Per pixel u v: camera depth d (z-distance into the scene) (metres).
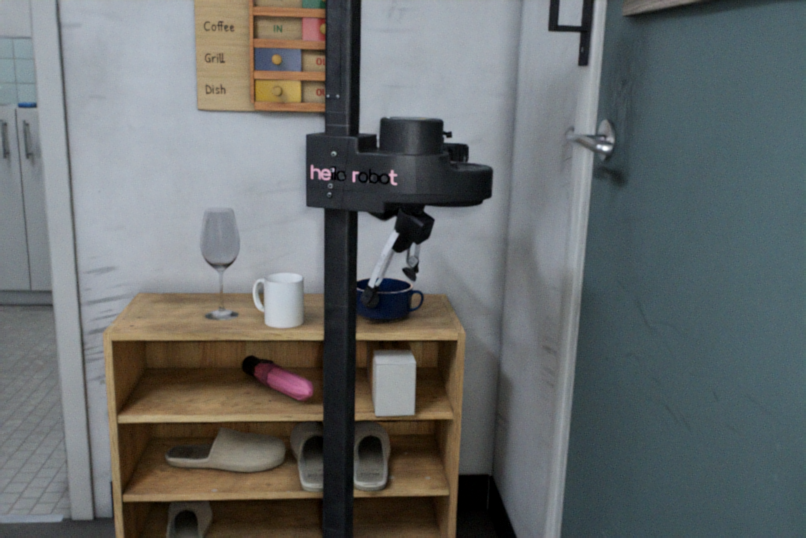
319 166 1.023
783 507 0.720
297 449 1.773
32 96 3.678
